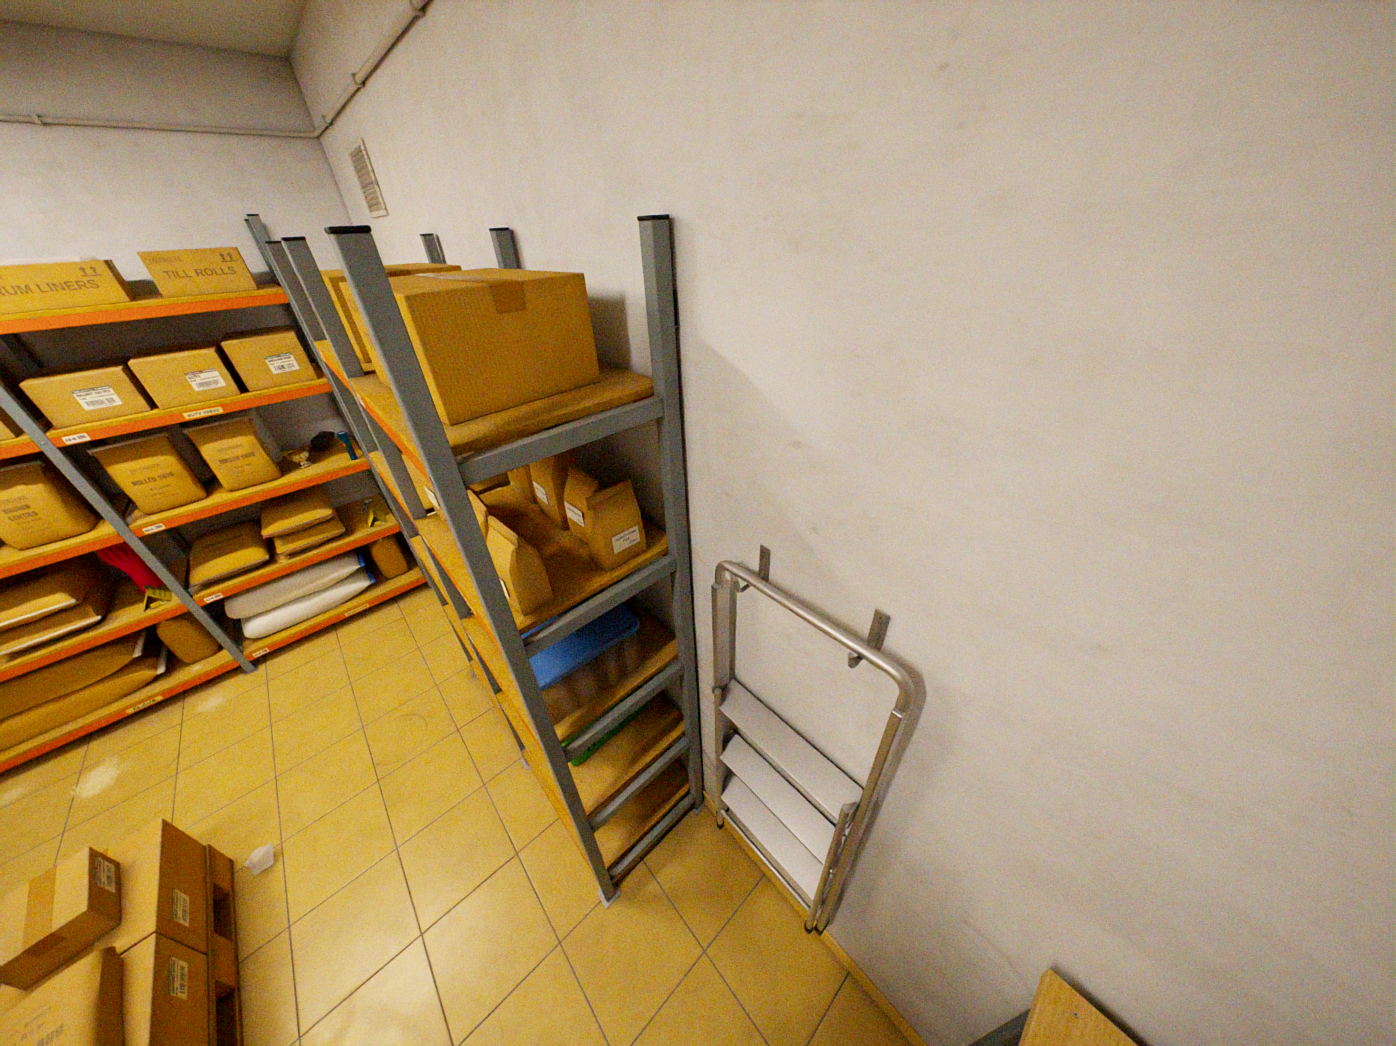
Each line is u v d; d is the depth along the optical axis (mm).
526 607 869
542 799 1781
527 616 880
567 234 935
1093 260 378
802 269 576
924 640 663
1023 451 471
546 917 1474
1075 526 463
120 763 1988
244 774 1921
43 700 1954
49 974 1140
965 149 411
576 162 823
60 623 1897
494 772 1880
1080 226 375
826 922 1237
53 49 1645
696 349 781
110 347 1985
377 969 1387
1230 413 354
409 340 530
